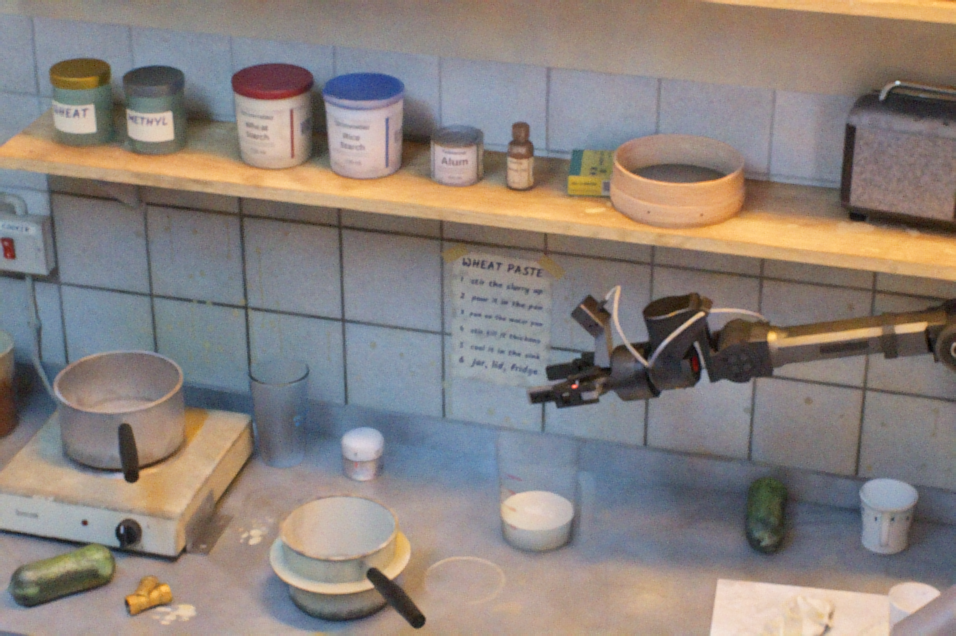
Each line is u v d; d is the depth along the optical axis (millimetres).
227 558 2900
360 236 3040
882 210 2677
